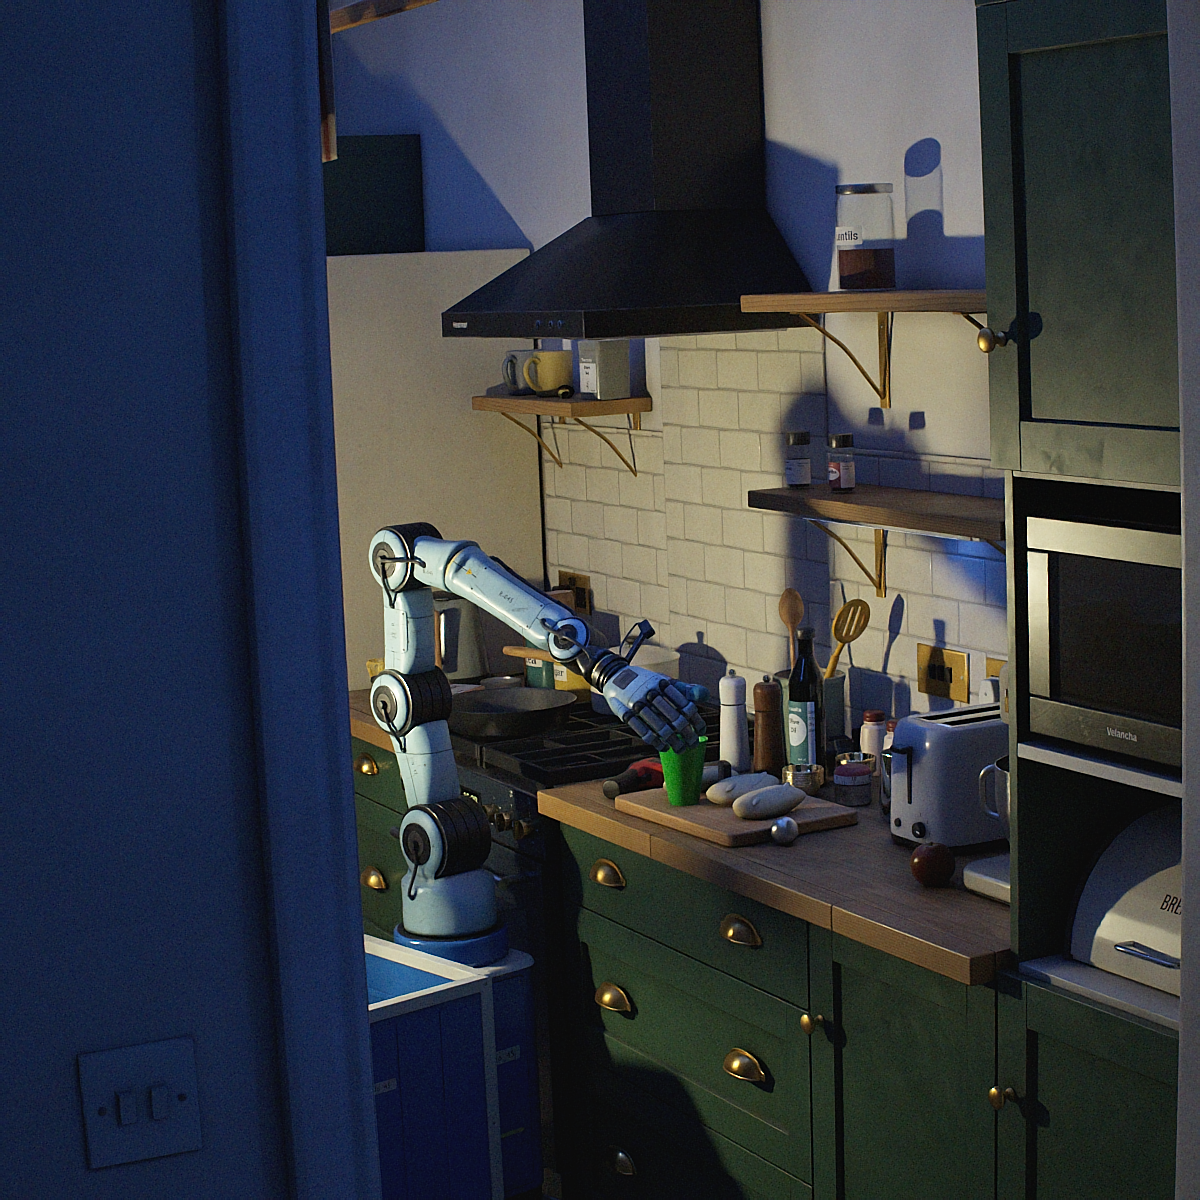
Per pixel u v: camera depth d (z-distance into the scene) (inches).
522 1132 159.52
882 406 162.34
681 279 164.53
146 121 62.35
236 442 64.50
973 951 118.50
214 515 64.40
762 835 143.22
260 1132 66.74
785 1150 138.68
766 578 177.97
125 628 63.49
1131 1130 110.14
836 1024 132.72
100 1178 64.52
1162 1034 107.01
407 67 228.67
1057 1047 114.86
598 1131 161.87
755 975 139.91
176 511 63.87
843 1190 133.95
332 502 65.41
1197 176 88.52
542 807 160.06
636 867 152.14
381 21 233.38
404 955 154.70
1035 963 117.71
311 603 65.33
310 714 65.46
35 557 62.10
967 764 137.28
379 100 235.56
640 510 194.54
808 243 168.90
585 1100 162.35
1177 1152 95.19
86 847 63.52
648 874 150.77
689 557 187.97
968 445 154.40
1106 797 119.72
